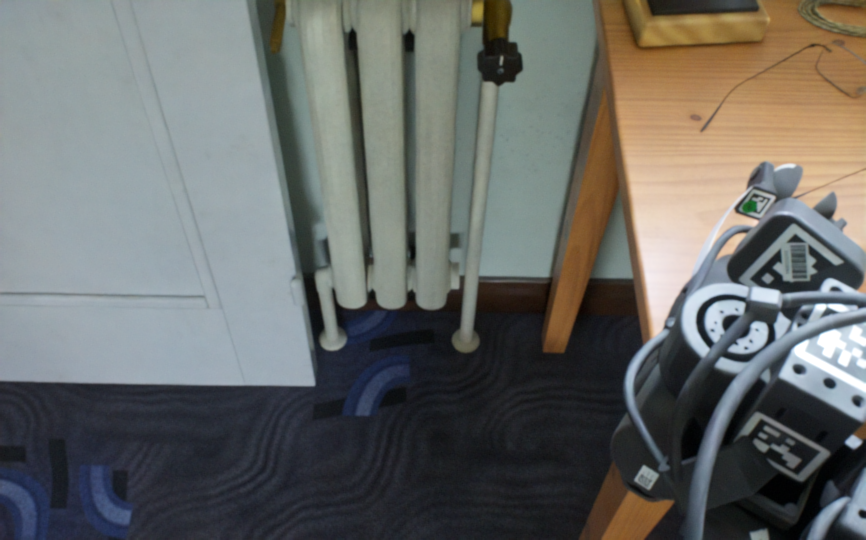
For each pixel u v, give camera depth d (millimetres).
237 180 1022
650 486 398
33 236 1119
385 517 1279
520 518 1284
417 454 1338
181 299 1215
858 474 311
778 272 411
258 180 1022
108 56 892
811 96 754
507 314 1492
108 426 1351
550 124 1133
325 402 1385
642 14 767
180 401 1380
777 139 722
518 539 1266
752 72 770
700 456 243
